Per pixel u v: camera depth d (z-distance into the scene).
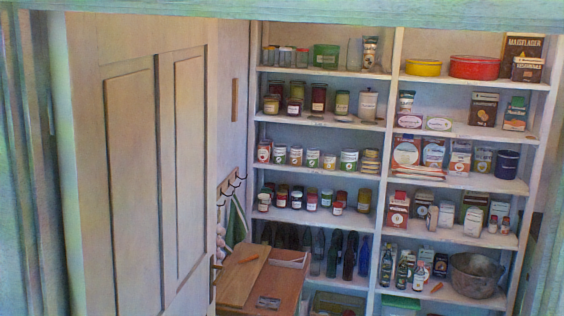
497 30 0.705
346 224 2.946
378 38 2.848
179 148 1.549
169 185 1.486
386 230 2.888
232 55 2.485
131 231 1.285
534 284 0.804
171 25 1.388
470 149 2.914
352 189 3.193
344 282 3.052
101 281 1.148
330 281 3.057
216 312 2.234
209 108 1.771
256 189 3.317
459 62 2.622
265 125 3.186
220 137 2.423
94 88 1.042
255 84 2.822
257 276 2.476
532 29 0.695
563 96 2.787
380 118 2.926
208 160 1.817
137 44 1.207
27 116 0.905
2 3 0.831
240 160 2.837
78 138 1.003
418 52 2.886
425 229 2.922
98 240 1.118
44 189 0.968
